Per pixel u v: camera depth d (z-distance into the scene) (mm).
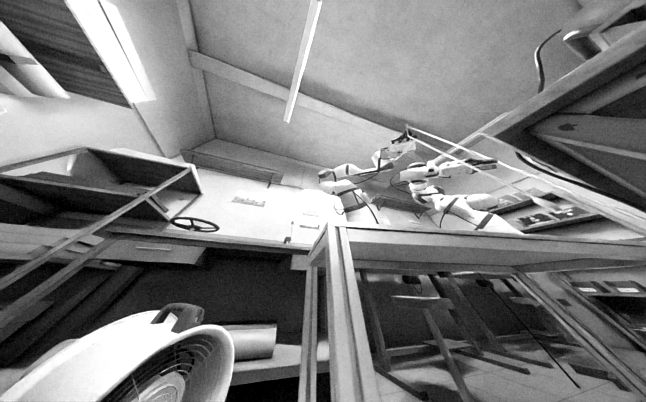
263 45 1914
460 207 708
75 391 290
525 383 815
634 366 1037
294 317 1189
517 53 1934
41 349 754
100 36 862
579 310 1602
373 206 3022
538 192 1976
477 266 628
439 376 865
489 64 2033
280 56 2001
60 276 620
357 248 433
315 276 510
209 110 2611
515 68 2064
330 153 3418
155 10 1373
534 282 598
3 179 906
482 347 1267
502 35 1801
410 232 297
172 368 358
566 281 1722
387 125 2812
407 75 2153
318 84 2268
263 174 2332
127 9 1198
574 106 210
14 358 696
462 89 2290
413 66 2065
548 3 1597
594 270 1602
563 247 317
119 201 1119
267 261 1403
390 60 2016
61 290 920
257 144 3240
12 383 480
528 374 905
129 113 1471
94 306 913
